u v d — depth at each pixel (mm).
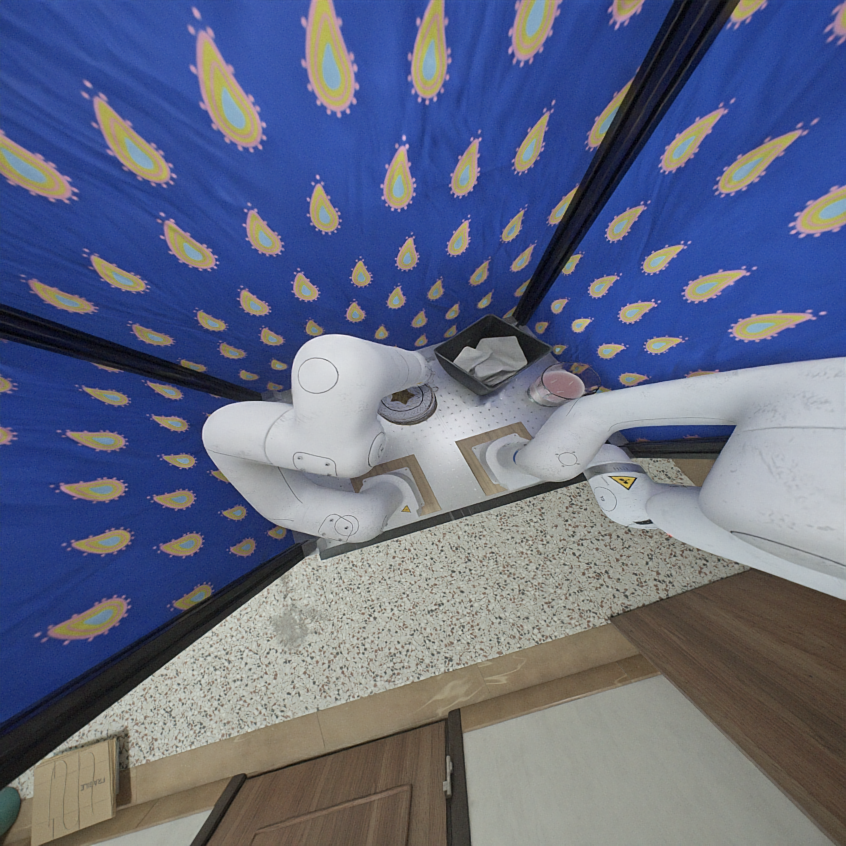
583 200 345
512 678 930
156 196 225
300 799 795
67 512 262
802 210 215
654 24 212
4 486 234
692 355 347
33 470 255
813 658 636
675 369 377
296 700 981
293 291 373
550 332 601
